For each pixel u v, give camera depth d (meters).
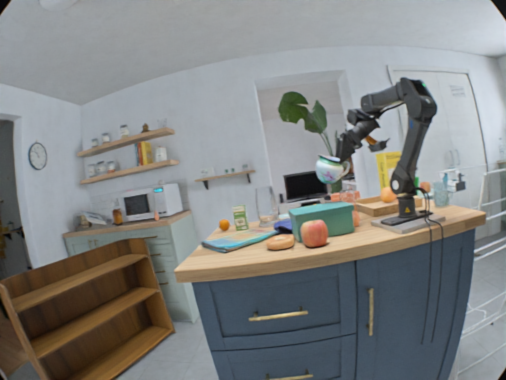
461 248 0.690
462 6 1.274
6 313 1.961
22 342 0.918
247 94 2.542
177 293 2.140
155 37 1.779
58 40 1.305
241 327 0.771
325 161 0.909
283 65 2.489
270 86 2.808
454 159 2.393
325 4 1.619
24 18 0.877
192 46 2.090
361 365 0.743
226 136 2.590
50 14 0.993
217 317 0.768
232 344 0.771
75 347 1.370
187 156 2.636
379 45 2.374
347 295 0.729
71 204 2.438
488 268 1.732
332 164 0.900
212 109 2.581
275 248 0.796
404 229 0.692
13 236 2.288
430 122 0.642
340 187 3.402
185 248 2.333
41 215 1.953
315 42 2.323
